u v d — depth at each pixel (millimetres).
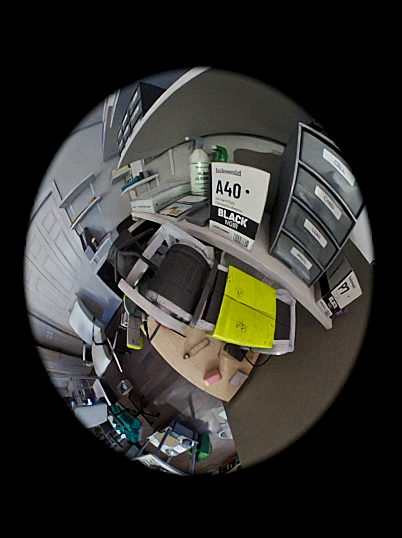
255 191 73
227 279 89
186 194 312
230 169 73
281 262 119
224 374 300
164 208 242
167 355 371
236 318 72
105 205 516
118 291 380
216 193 111
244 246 138
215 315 74
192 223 188
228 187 93
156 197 222
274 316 76
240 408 112
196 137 119
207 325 70
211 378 246
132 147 76
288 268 112
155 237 105
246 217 106
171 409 385
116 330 997
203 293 77
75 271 343
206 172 220
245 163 162
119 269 98
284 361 141
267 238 157
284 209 74
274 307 81
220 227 149
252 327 68
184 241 100
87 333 362
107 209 570
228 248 155
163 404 424
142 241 434
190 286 77
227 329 67
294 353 117
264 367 229
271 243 126
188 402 494
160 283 69
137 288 132
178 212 208
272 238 127
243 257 144
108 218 640
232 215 119
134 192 655
